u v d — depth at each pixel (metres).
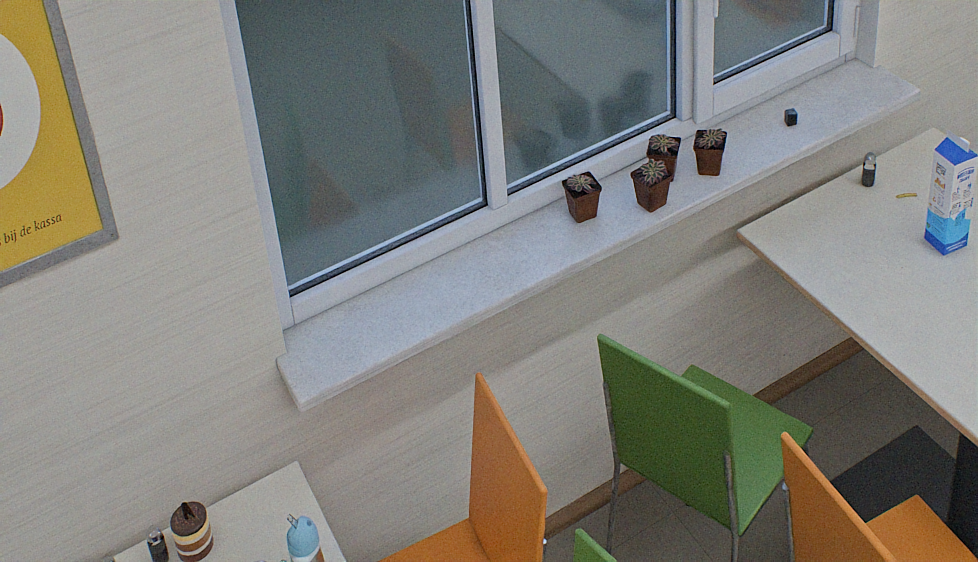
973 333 2.861
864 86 3.444
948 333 2.870
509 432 2.644
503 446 2.683
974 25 3.687
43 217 2.379
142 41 2.356
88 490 2.683
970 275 3.024
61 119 2.322
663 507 3.605
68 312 2.494
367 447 3.062
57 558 2.710
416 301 2.911
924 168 3.402
